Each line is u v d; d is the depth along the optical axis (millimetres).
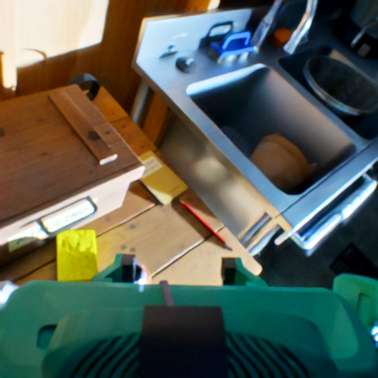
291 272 1882
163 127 1477
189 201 879
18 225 545
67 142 657
